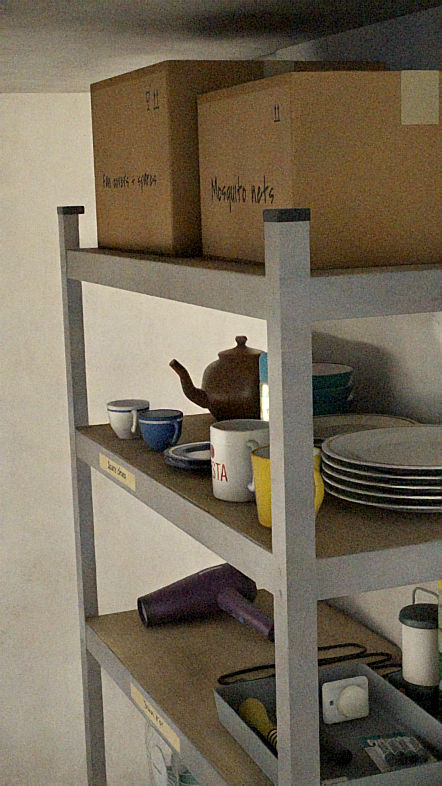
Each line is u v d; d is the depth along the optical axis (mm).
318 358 2225
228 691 1775
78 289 2136
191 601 2160
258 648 2048
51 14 1718
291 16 1818
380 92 1396
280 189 1417
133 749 3440
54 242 3153
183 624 2172
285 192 1403
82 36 1975
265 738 1706
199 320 3332
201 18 1808
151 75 1749
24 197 3108
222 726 1757
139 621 2194
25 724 3310
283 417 1316
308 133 1376
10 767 3311
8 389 3163
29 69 2480
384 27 1906
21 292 3140
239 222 1556
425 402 1894
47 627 3294
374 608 2112
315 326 2224
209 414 2239
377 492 1508
